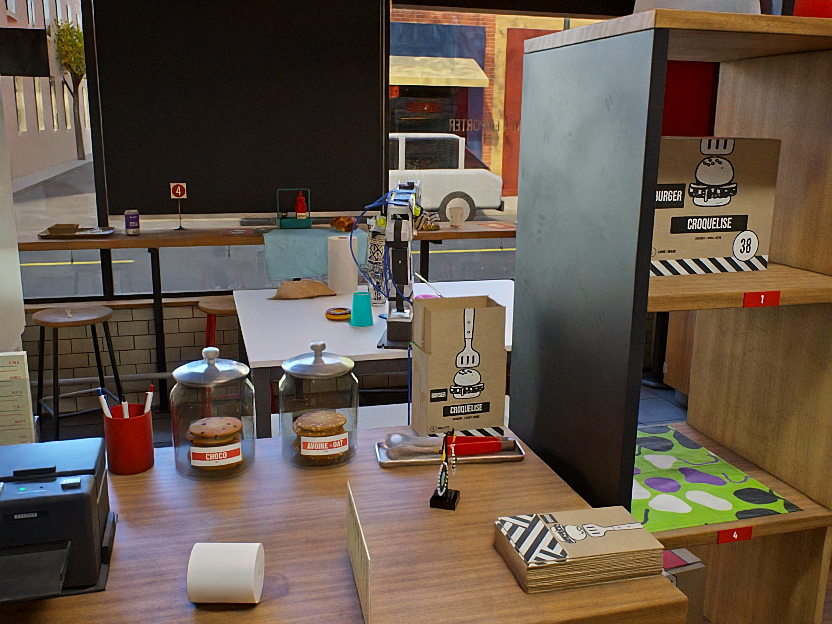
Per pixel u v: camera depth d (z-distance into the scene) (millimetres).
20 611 955
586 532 1073
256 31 4041
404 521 1185
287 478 1323
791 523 1313
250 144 4152
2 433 1294
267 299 3239
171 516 1191
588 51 1227
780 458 1454
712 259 1330
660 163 1257
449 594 1001
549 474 1351
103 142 3958
